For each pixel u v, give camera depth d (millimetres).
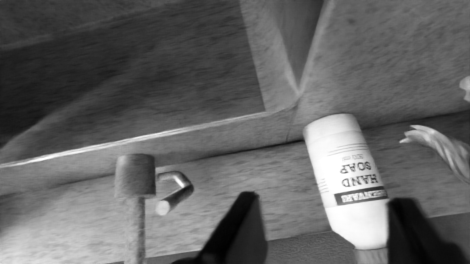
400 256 65
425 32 141
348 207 211
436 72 191
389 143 295
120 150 255
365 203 205
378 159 290
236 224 77
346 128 233
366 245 209
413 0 117
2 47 324
